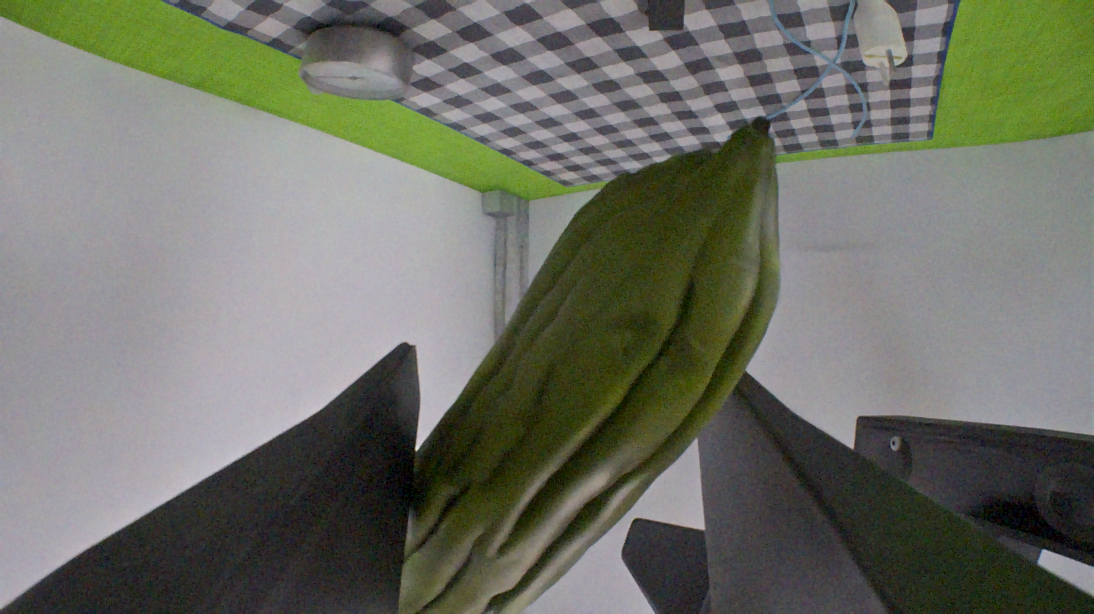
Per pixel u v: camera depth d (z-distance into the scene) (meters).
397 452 0.087
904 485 0.053
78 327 0.401
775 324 0.735
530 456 0.073
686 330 0.063
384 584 0.079
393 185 0.758
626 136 0.684
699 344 0.063
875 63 0.356
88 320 0.410
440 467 0.086
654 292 0.063
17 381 0.356
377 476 0.078
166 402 0.476
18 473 0.353
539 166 0.798
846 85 0.500
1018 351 0.549
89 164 0.408
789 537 0.058
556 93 0.572
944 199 0.613
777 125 0.620
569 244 0.073
